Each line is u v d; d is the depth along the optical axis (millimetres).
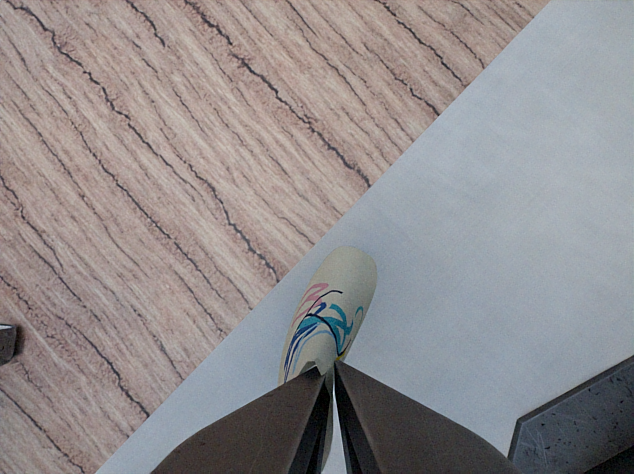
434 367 311
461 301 314
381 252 319
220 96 333
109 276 325
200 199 327
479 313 313
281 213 324
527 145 322
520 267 315
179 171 329
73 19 342
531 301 312
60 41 341
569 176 319
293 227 322
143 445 315
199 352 318
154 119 333
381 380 312
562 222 316
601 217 315
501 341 311
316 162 326
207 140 330
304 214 323
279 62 333
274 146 328
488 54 327
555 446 295
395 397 106
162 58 337
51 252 328
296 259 320
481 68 327
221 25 337
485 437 306
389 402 103
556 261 314
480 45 328
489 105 325
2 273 328
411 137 324
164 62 337
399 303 316
